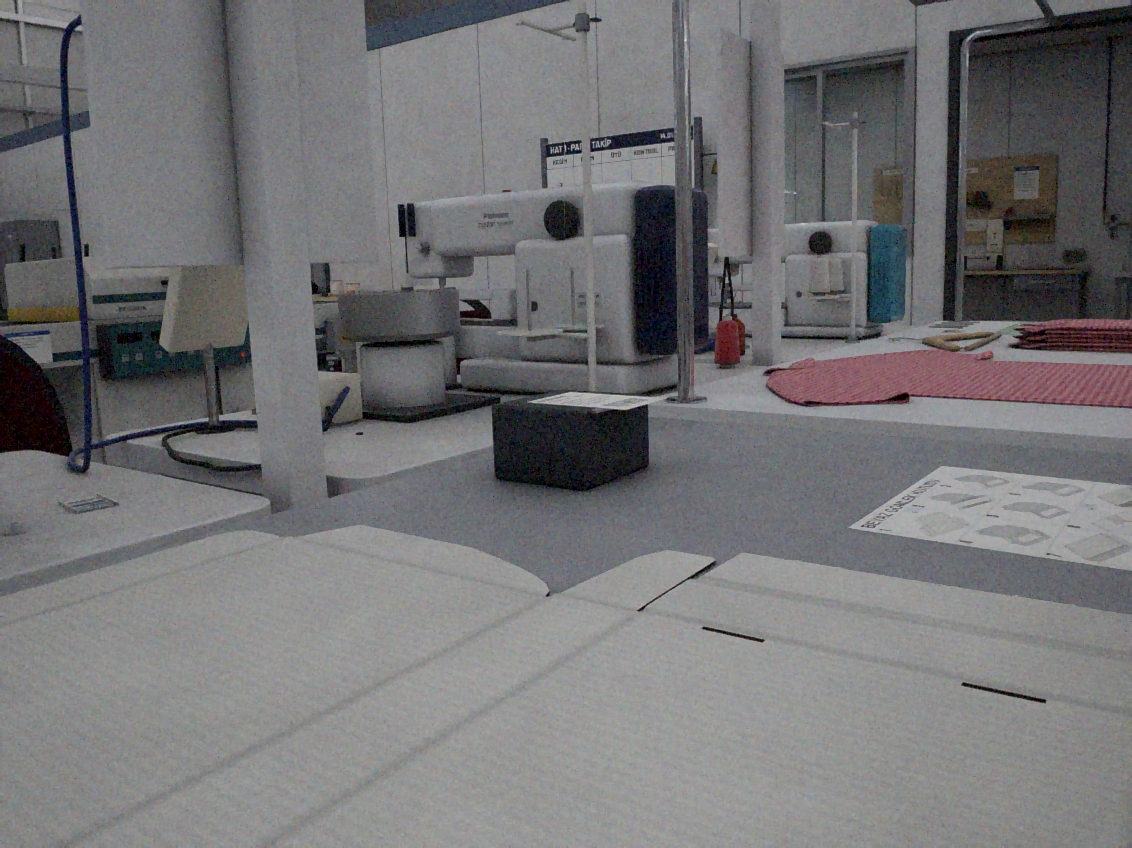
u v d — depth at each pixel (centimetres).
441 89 649.3
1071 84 738.9
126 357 312.5
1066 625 47.5
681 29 125.2
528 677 44.1
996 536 64.2
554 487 84.1
